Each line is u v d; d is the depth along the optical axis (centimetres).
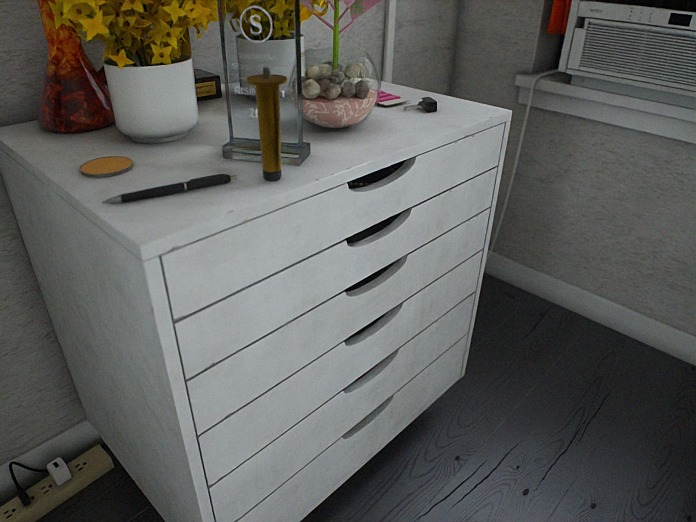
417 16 135.2
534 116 143.3
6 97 74.7
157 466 72.2
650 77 117.6
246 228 52.5
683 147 119.9
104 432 94.0
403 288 80.9
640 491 102.8
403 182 70.0
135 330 54.4
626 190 133.0
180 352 52.3
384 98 86.8
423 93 94.1
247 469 68.5
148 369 56.4
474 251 95.3
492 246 164.7
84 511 97.0
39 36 74.9
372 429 92.1
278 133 54.5
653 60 113.1
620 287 143.6
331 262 65.0
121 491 101.1
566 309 157.0
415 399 101.2
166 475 70.2
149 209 50.5
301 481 80.5
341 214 62.9
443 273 89.2
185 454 58.8
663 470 107.2
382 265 73.9
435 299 90.8
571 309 156.4
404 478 105.4
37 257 78.4
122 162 60.2
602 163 134.8
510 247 164.7
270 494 75.3
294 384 69.1
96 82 71.6
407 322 86.3
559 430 116.6
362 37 123.6
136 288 49.0
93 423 99.4
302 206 57.3
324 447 81.7
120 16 57.9
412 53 139.4
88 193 53.5
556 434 115.6
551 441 113.9
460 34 149.7
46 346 94.1
